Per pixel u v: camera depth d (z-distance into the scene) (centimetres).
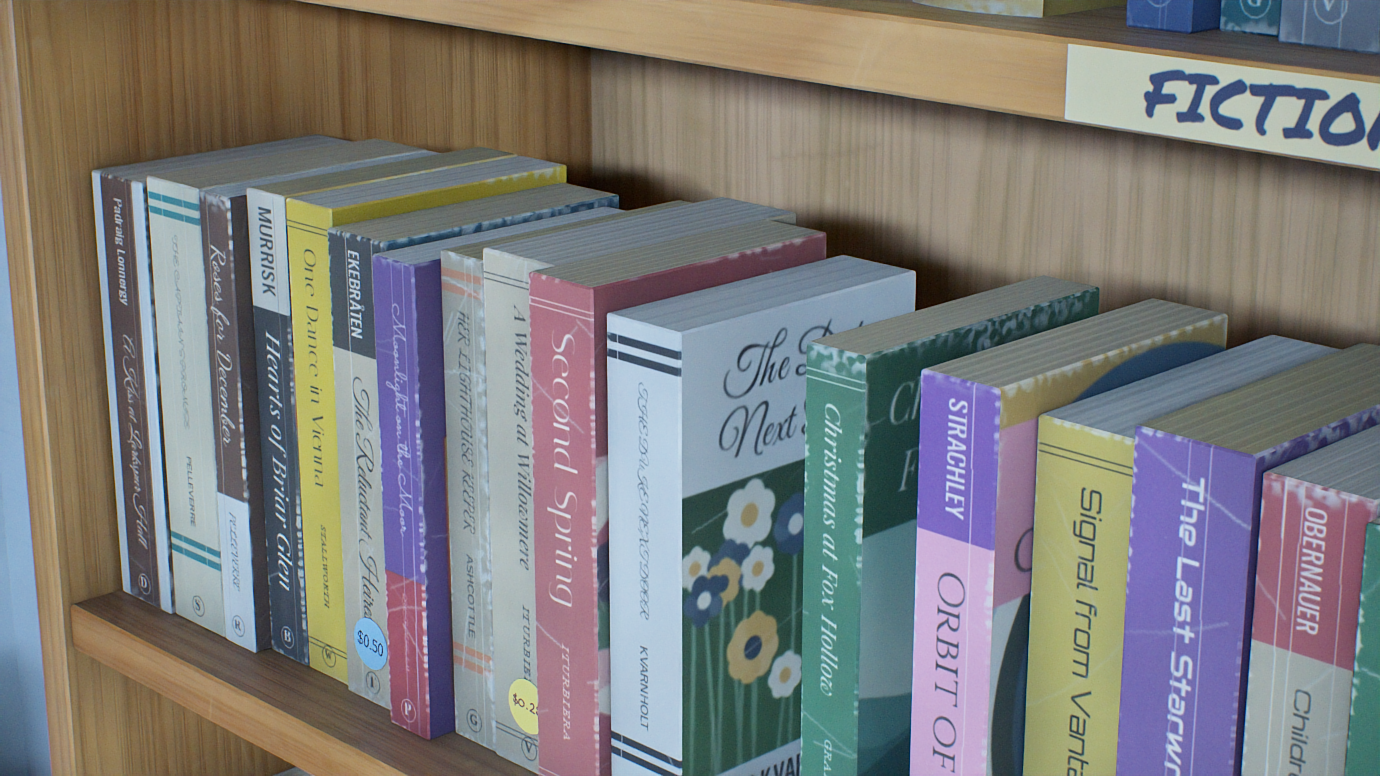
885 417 63.6
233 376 84.3
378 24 96.7
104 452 91.6
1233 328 84.0
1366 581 52.2
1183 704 57.0
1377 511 52.4
